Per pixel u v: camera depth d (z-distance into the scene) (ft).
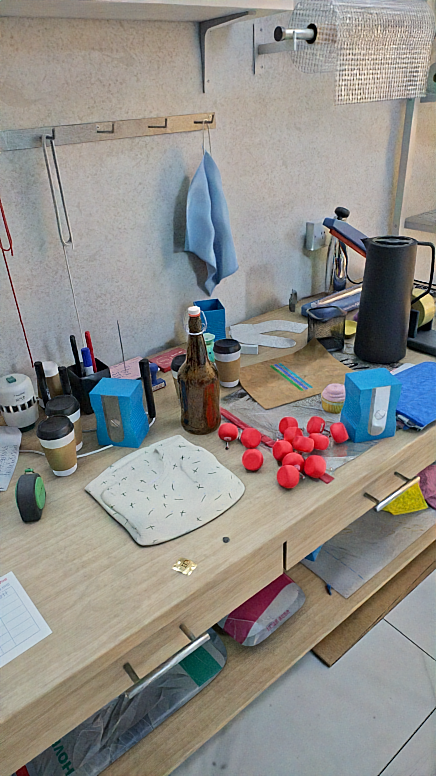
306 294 5.703
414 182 6.183
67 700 2.210
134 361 4.369
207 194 4.202
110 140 3.735
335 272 5.388
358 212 5.743
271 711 4.237
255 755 3.962
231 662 3.939
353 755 3.925
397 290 3.875
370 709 4.207
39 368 3.523
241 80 4.221
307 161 4.994
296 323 4.996
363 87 4.248
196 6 3.127
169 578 2.444
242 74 4.207
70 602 2.358
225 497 2.849
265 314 5.262
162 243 4.320
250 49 4.169
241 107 4.315
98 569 2.515
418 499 5.257
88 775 3.309
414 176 6.140
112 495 2.857
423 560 5.416
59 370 3.422
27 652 2.154
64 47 3.331
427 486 5.310
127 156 3.857
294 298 5.116
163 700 3.689
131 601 2.344
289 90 4.556
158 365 4.289
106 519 2.812
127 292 4.283
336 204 5.472
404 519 5.126
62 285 3.910
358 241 4.942
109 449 3.375
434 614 4.922
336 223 4.652
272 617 4.087
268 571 2.870
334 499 2.891
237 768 3.893
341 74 4.050
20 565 2.564
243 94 4.281
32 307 3.827
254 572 2.781
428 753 3.909
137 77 3.690
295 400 3.760
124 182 3.917
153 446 3.366
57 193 3.639
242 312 5.192
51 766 3.359
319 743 4.010
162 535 2.638
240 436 3.384
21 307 3.776
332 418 3.545
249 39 4.131
